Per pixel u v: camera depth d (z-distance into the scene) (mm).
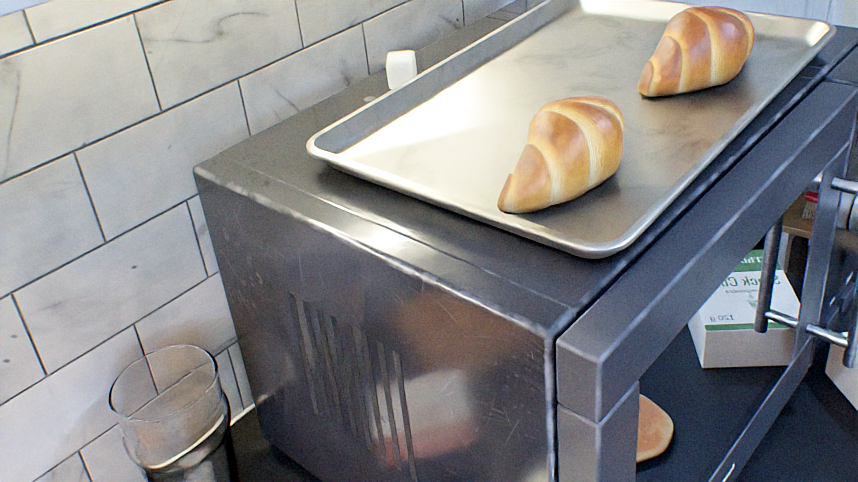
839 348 776
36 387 660
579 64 730
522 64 743
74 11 601
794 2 1777
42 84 598
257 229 612
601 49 753
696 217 519
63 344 667
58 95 609
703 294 509
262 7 721
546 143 528
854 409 767
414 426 579
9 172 598
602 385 430
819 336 729
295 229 573
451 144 627
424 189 541
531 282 477
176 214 712
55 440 686
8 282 620
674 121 622
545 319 448
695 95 655
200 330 767
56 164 622
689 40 639
